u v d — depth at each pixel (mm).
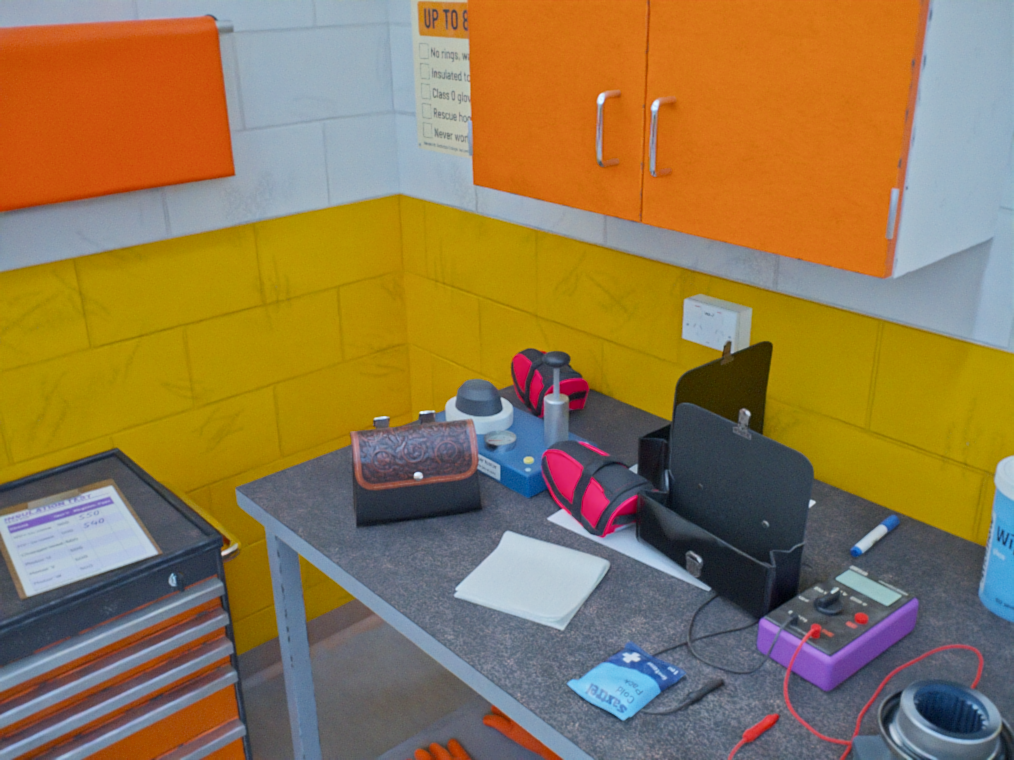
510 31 1601
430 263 2458
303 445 2498
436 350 2542
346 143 2336
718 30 1309
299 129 2244
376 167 2411
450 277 2411
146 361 2156
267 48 2139
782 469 1329
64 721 1642
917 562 1474
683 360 1916
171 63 1908
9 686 1557
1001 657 1274
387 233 2488
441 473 1559
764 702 1205
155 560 1697
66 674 1650
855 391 1648
